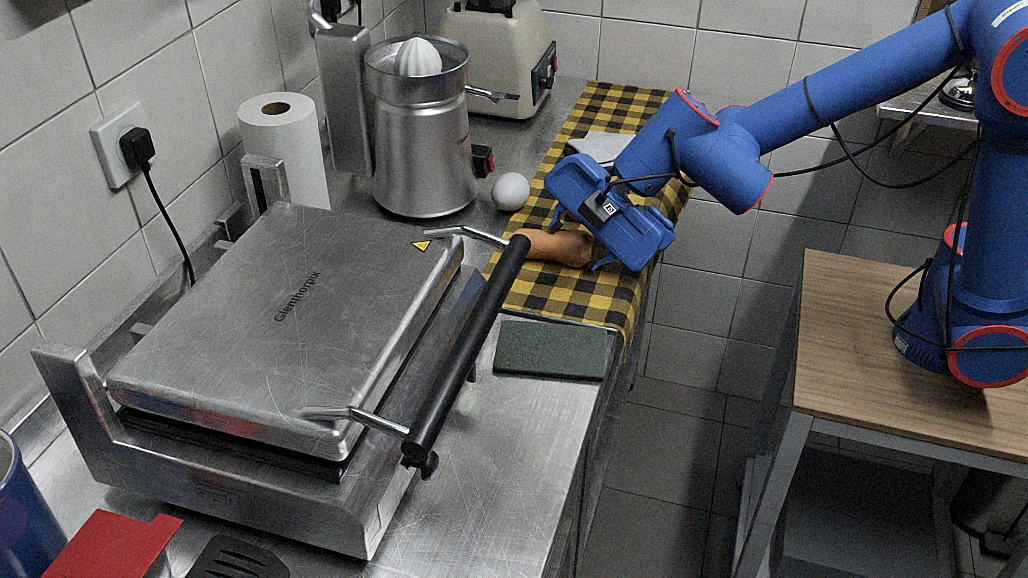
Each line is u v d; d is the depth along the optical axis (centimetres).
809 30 162.2
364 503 82.1
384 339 87.9
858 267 154.2
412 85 121.0
